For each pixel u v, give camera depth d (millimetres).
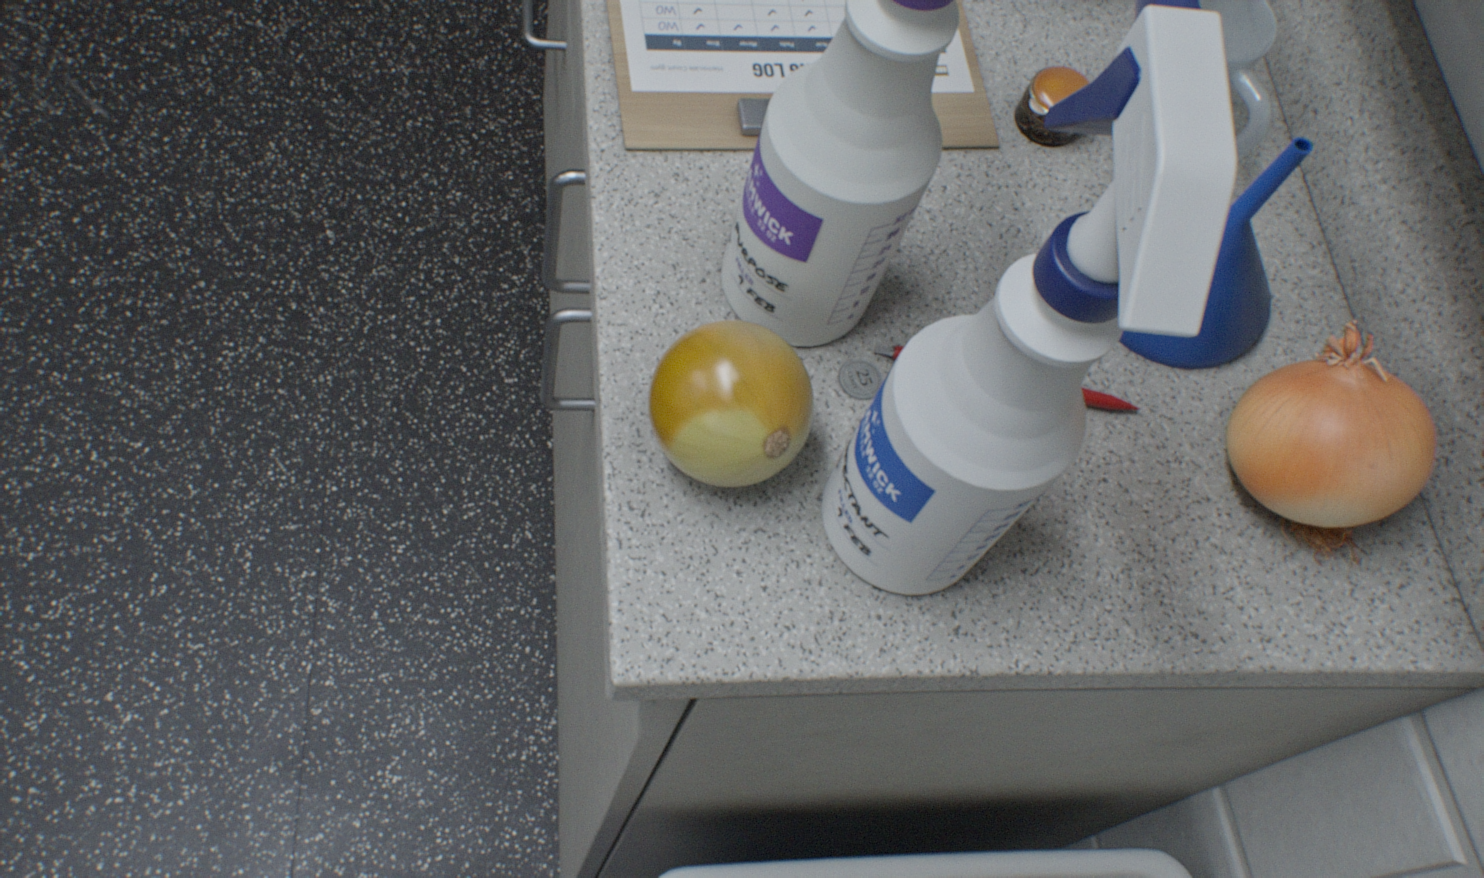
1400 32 731
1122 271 397
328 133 1788
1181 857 965
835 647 610
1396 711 732
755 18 783
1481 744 696
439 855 1387
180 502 1516
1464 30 713
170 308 1628
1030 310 461
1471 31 710
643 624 599
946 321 543
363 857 1375
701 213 714
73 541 1478
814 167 568
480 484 1586
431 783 1418
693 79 753
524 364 1674
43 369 1565
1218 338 707
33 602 1442
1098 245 425
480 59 1893
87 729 1392
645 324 675
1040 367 471
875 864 862
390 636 1483
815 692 624
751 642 604
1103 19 835
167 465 1534
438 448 1599
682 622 603
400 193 1763
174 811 1368
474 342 1677
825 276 622
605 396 652
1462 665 662
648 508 627
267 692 1434
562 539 1343
